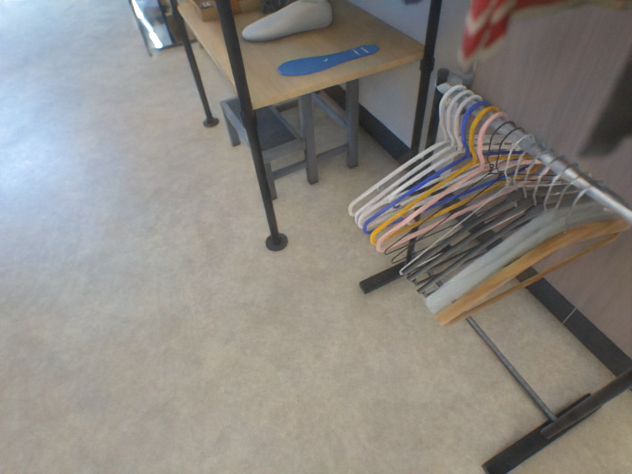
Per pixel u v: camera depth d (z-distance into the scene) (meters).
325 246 1.171
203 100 1.565
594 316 0.838
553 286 0.917
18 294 1.116
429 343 0.948
